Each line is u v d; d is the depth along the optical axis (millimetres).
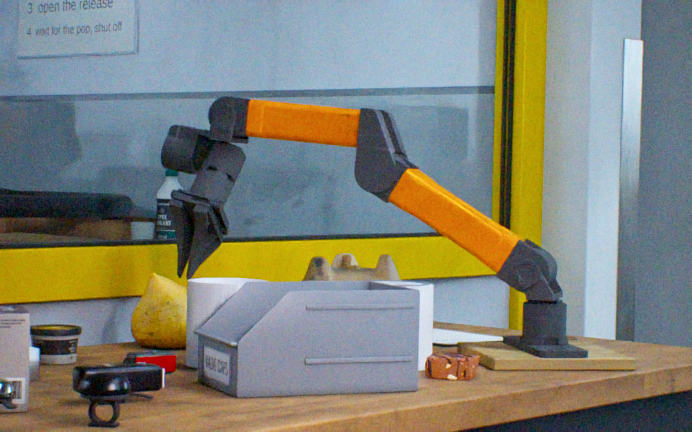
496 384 2052
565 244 3364
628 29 3418
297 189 3875
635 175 3456
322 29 3817
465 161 3537
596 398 2140
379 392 1952
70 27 4429
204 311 2120
